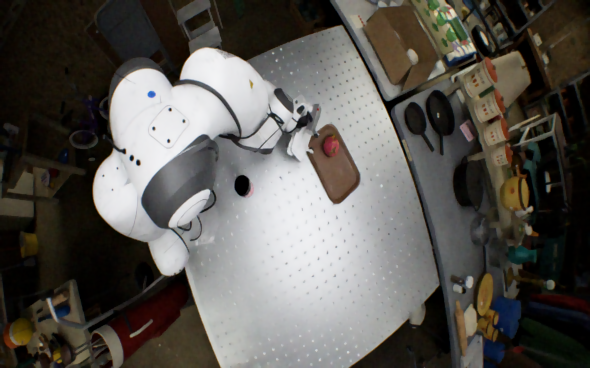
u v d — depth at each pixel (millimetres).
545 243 823
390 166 802
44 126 1049
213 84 187
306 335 688
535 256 461
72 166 1318
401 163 799
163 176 155
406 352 1279
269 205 769
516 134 1661
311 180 785
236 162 795
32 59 589
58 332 601
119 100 155
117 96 157
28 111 751
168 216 164
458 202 754
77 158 1550
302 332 691
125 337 616
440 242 729
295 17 1730
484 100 597
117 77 158
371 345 674
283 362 669
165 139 163
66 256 1365
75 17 722
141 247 1424
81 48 929
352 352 672
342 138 790
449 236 733
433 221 746
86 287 1328
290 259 737
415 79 782
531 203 1082
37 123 950
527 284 556
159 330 900
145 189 152
